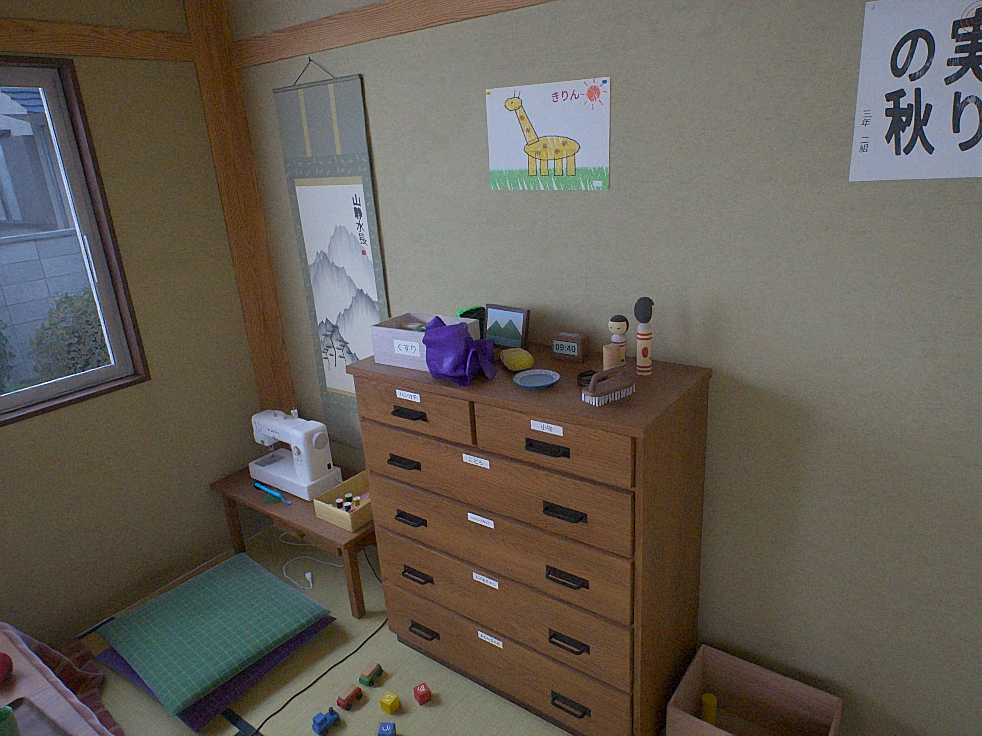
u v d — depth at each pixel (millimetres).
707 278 1595
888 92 1271
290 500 2481
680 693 1706
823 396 1514
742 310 1567
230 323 2649
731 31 1404
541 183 1791
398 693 1994
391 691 2003
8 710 1417
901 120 1272
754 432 1639
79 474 2266
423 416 1733
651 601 1550
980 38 1166
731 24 1400
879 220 1344
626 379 1518
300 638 2178
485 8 1720
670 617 1688
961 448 1377
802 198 1418
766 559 1723
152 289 2378
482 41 1771
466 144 1903
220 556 2753
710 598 1864
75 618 2324
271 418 2549
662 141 1562
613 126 1623
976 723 1525
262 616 2171
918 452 1429
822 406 1522
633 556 1474
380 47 1986
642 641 1539
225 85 2467
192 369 2546
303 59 2197
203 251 2513
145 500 2469
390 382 1768
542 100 1716
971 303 1292
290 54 2206
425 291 2177
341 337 2508
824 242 1417
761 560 1732
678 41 1474
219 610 2222
